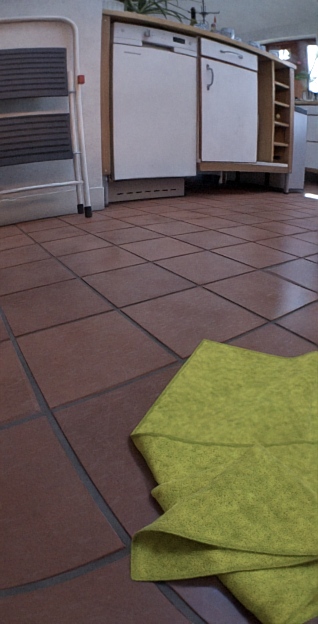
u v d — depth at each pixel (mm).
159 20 1066
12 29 782
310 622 99
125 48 1092
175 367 355
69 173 1156
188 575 145
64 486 215
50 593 132
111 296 523
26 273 625
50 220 1120
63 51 887
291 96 1669
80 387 322
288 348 383
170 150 1414
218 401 301
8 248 801
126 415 288
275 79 1713
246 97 1503
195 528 164
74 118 1006
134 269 637
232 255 721
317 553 138
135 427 275
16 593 127
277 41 3230
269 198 1703
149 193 1545
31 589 134
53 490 210
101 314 472
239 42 1315
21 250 778
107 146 1225
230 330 425
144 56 1151
